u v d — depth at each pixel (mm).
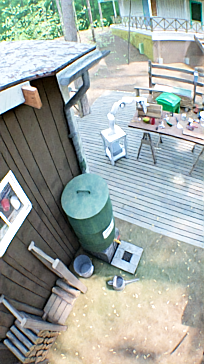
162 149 3969
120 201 3336
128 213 3151
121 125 4804
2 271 1452
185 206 2986
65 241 2475
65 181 2187
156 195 3271
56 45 1572
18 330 1505
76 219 1820
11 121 1284
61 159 2021
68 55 1371
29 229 1753
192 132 2963
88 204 1833
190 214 2868
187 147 3873
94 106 5766
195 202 2984
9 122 1268
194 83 4606
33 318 1719
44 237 2015
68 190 1997
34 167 1658
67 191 1993
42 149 1705
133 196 3348
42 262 2057
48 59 1324
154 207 3118
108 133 3576
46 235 2044
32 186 1686
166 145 4028
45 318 2096
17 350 1335
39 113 1547
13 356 1627
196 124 3123
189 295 2061
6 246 1455
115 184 3601
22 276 1741
